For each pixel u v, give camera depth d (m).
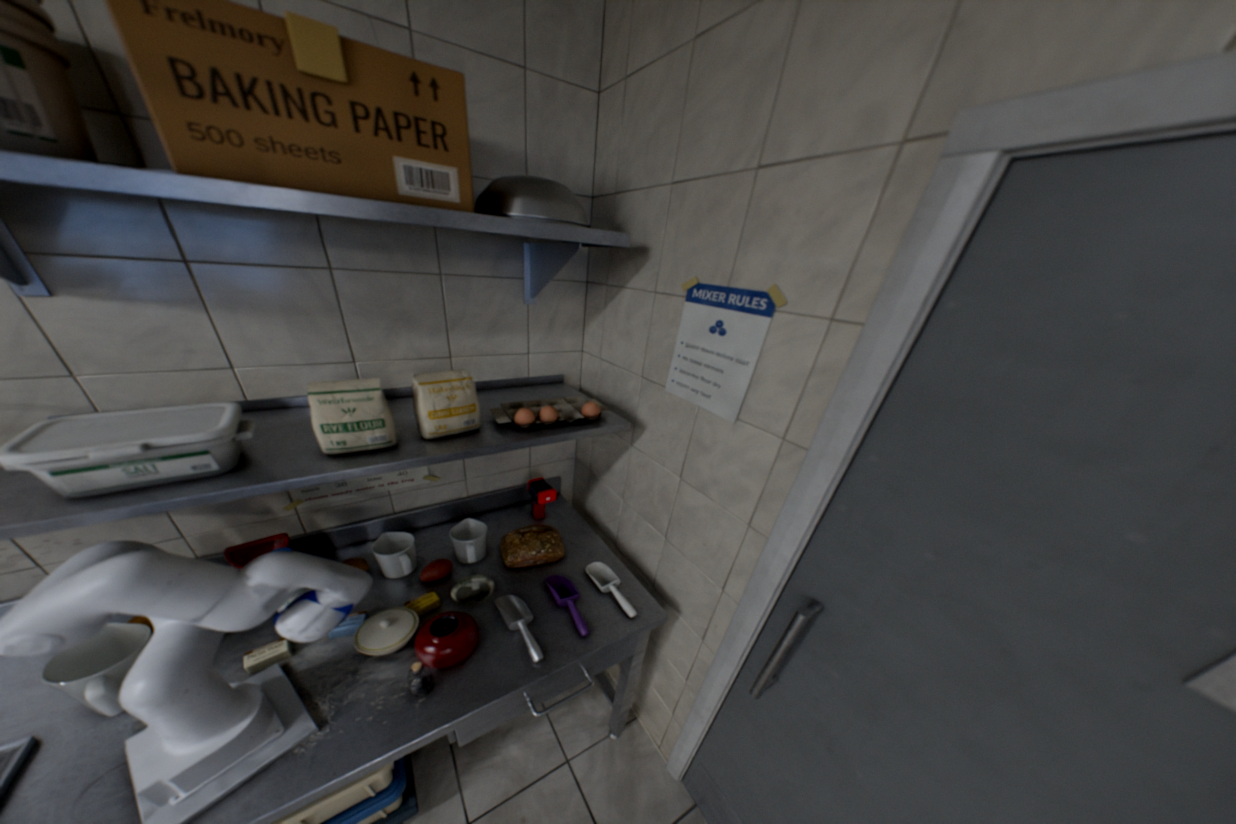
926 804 0.575
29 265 0.597
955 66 0.391
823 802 0.744
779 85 0.538
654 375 0.910
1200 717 0.347
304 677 0.757
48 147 0.445
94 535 0.808
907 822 0.607
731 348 0.700
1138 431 0.344
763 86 0.557
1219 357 0.304
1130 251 0.328
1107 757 0.403
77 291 0.636
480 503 1.257
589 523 1.416
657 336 0.872
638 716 1.397
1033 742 0.452
